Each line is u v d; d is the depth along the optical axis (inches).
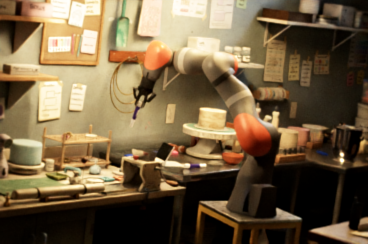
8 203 147.20
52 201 154.65
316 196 270.26
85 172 181.98
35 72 171.90
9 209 145.83
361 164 221.10
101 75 194.66
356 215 156.35
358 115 271.06
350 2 265.29
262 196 171.69
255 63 235.30
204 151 204.22
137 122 205.80
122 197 165.53
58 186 156.04
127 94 199.91
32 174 173.82
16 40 174.45
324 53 259.39
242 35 229.07
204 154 203.09
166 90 211.23
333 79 265.59
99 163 186.60
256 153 172.04
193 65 181.34
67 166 177.17
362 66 276.97
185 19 211.73
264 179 173.82
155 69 187.62
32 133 183.02
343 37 265.71
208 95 223.16
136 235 186.50
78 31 186.86
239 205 173.76
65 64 186.36
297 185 217.63
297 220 174.36
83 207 159.64
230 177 198.70
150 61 187.05
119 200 165.07
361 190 275.03
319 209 255.52
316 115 262.05
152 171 171.29
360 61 275.51
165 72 209.55
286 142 228.94
